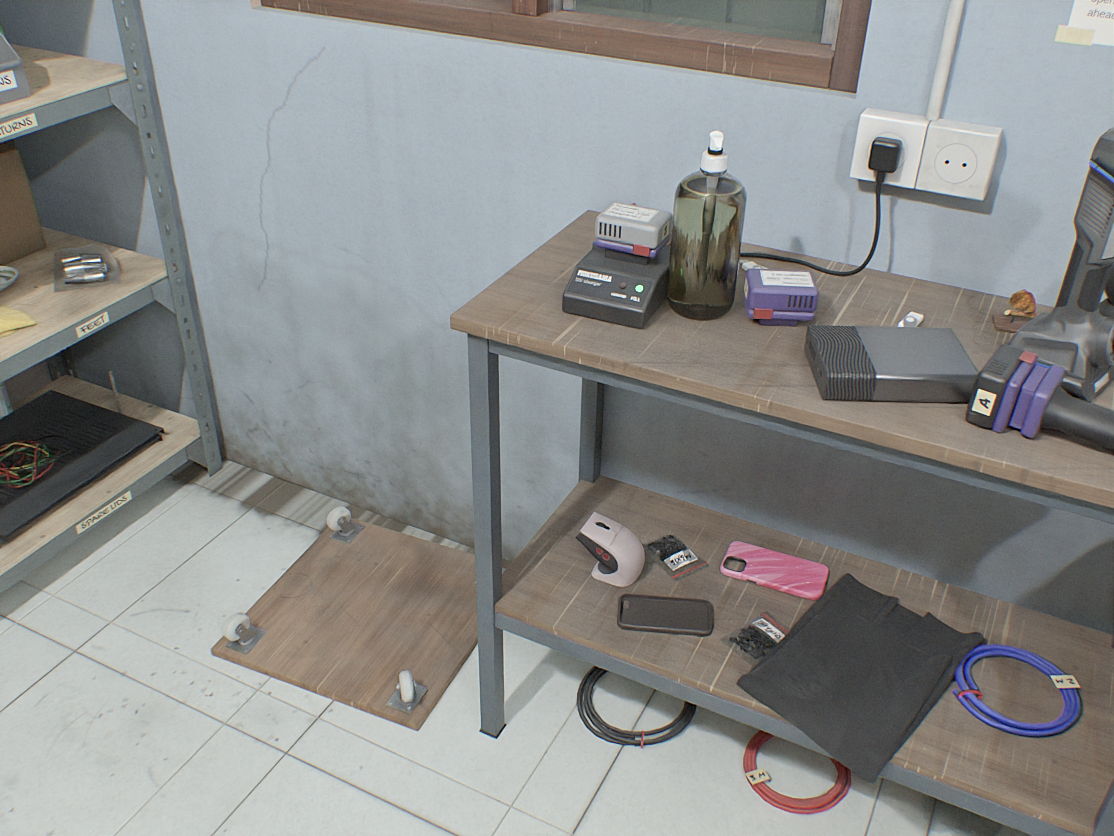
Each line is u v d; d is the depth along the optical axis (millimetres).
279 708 1857
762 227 1570
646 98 1555
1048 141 1333
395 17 1713
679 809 1696
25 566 2014
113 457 2219
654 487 1915
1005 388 1126
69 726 1816
